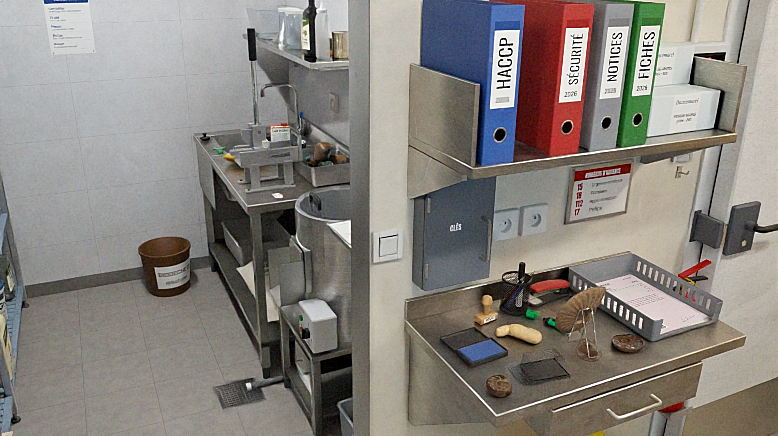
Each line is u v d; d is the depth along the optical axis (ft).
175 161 12.728
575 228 6.445
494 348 5.401
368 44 4.870
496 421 4.703
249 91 12.880
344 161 10.322
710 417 8.074
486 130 4.447
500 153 4.561
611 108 4.851
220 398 9.680
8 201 11.697
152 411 9.371
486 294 6.175
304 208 8.762
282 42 10.814
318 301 8.370
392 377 6.096
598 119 4.834
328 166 9.613
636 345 5.466
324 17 10.796
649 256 7.054
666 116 5.336
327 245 8.093
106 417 9.226
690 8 6.126
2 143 11.346
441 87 4.704
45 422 9.095
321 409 8.555
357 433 6.481
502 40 4.263
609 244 6.726
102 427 9.028
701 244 7.303
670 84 5.703
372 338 5.846
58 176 11.917
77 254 12.527
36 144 11.583
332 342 8.138
